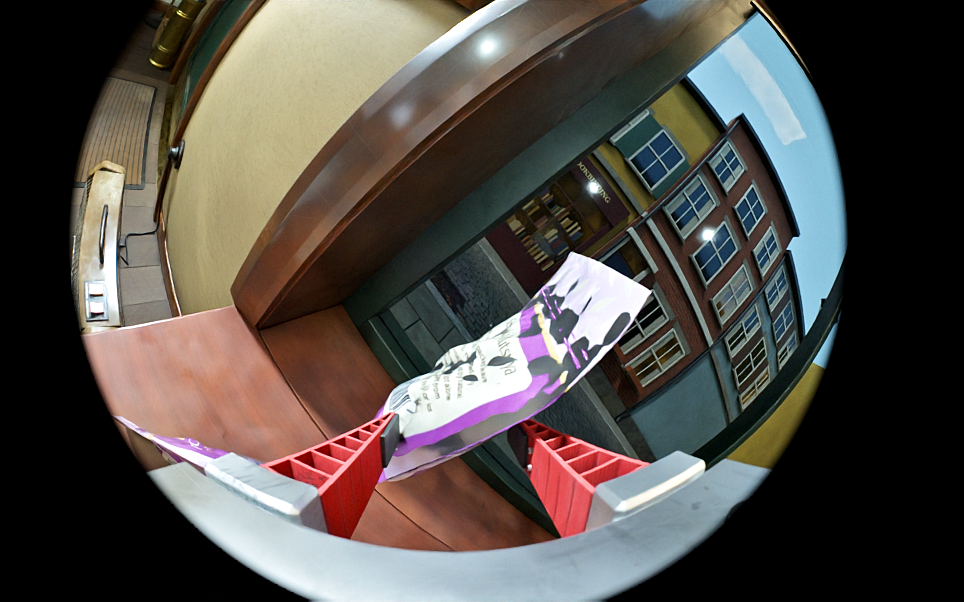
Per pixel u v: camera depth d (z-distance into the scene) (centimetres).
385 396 37.2
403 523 20.2
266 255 22.5
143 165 46.1
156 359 11.7
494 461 39.0
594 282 9.9
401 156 18.9
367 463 6.2
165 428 8.4
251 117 27.1
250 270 23.3
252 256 23.2
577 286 11.6
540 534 30.9
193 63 60.6
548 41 15.4
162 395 10.2
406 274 40.0
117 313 15.9
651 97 28.6
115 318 15.1
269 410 20.5
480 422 8.7
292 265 22.5
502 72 16.6
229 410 16.3
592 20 14.4
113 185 20.5
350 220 21.4
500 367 10.6
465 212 37.2
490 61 16.5
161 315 39.0
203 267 32.5
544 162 33.9
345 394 31.5
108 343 6.7
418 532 20.1
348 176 19.7
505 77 16.9
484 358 12.1
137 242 38.5
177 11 39.8
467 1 16.5
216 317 21.7
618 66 25.1
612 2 13.4
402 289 40.3
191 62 60.3
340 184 20.0
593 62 20.9
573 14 14.5
